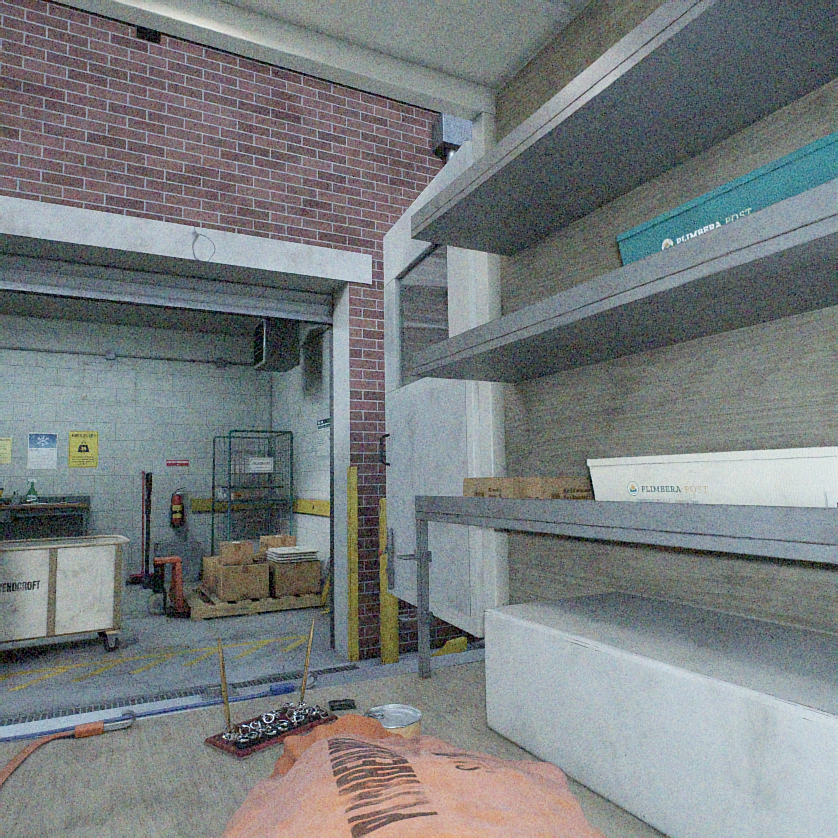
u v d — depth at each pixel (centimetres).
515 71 198.7
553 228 175.4
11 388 689.7
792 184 85.6
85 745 128.1
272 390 818.6
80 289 367.0
